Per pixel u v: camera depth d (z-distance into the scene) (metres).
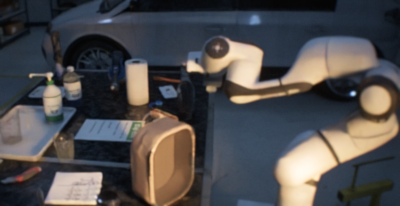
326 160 1.010
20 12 7.496
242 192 2.659
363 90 0.851
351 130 0.950
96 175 1.483
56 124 1.939
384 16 3.587
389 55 3.720
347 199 1.994
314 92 4.274
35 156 1.602
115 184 1.438
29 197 1.380
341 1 3.658
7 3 7.494
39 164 1.594
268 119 3.707
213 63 1.120
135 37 4.189
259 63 1.123
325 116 3.684
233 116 3.818
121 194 1.378
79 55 4.397
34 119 2.007
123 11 4.197
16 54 6.487
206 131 1.798
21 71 5.570
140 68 2.052
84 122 1.955
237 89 1.097
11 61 6.099
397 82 0.837
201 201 1.313
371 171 2.741
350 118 0.969
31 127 1.919
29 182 1.472
